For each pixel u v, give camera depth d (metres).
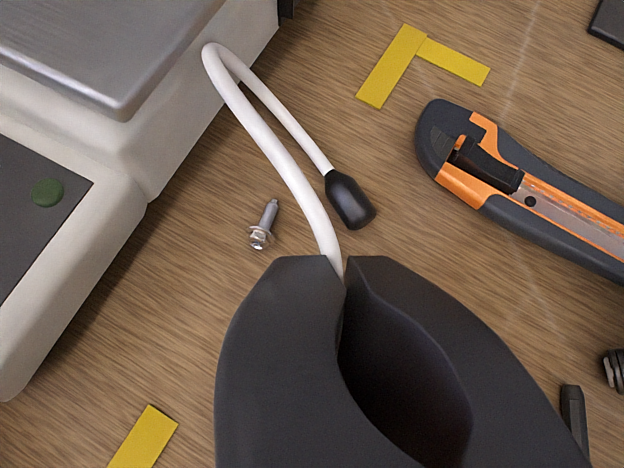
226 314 0.202
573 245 0.206
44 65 0.149
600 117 0.250
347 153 0.233
